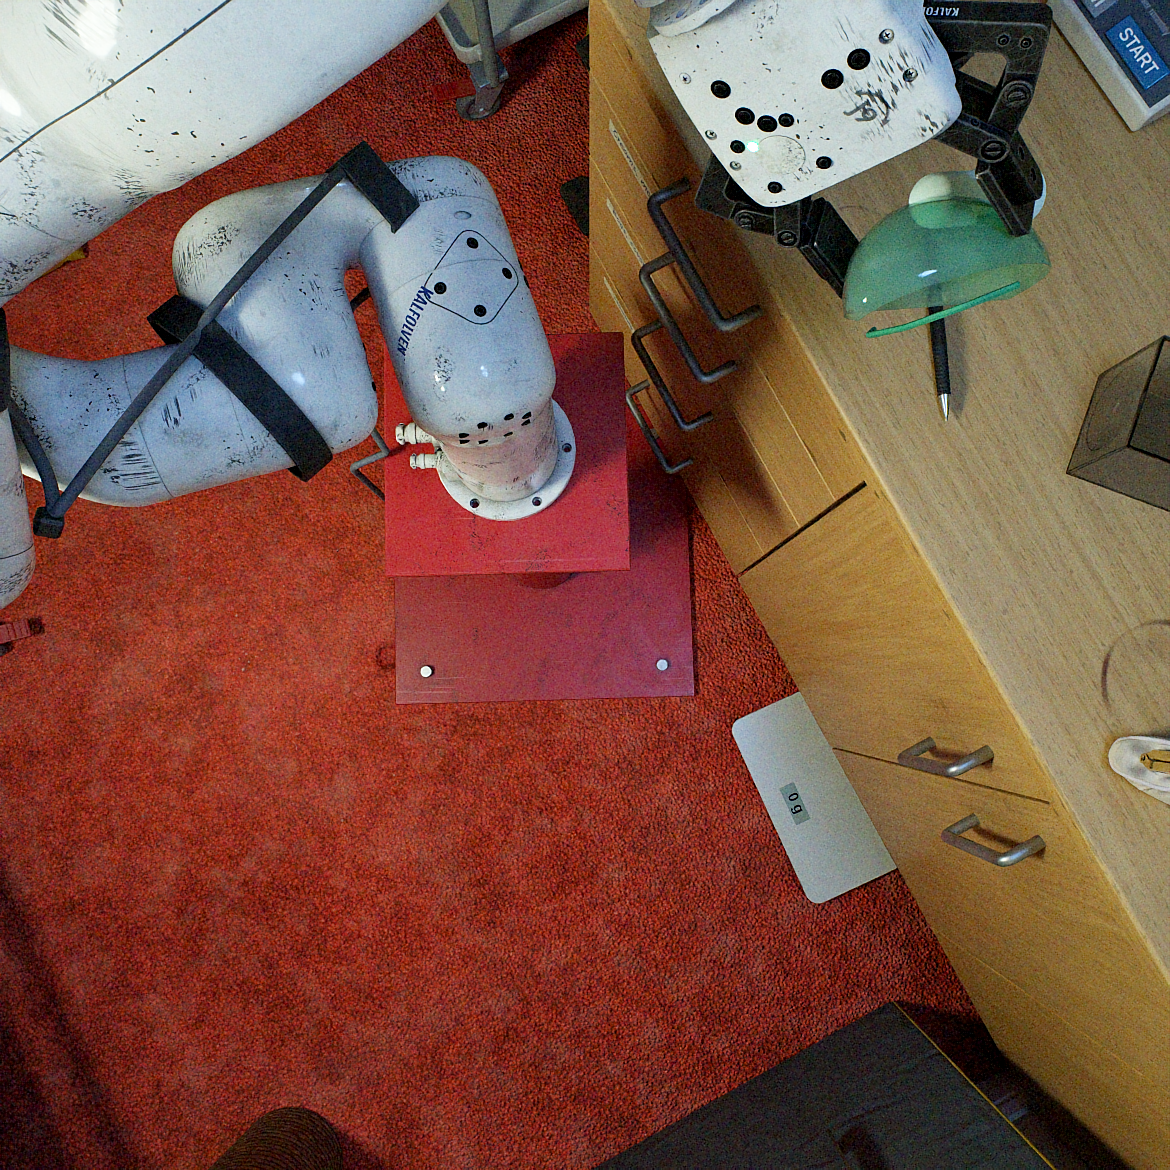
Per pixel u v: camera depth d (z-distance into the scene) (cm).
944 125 37.7
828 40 35.7
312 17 28.6
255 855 148.2
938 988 145.8
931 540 66.3
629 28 70.3
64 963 146.5
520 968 146.3
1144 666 65.3
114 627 151.9
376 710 150.5
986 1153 101.1
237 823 148.7
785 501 97.0
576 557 85.8
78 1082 144.7
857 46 35.6
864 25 35.0
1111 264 68.3
